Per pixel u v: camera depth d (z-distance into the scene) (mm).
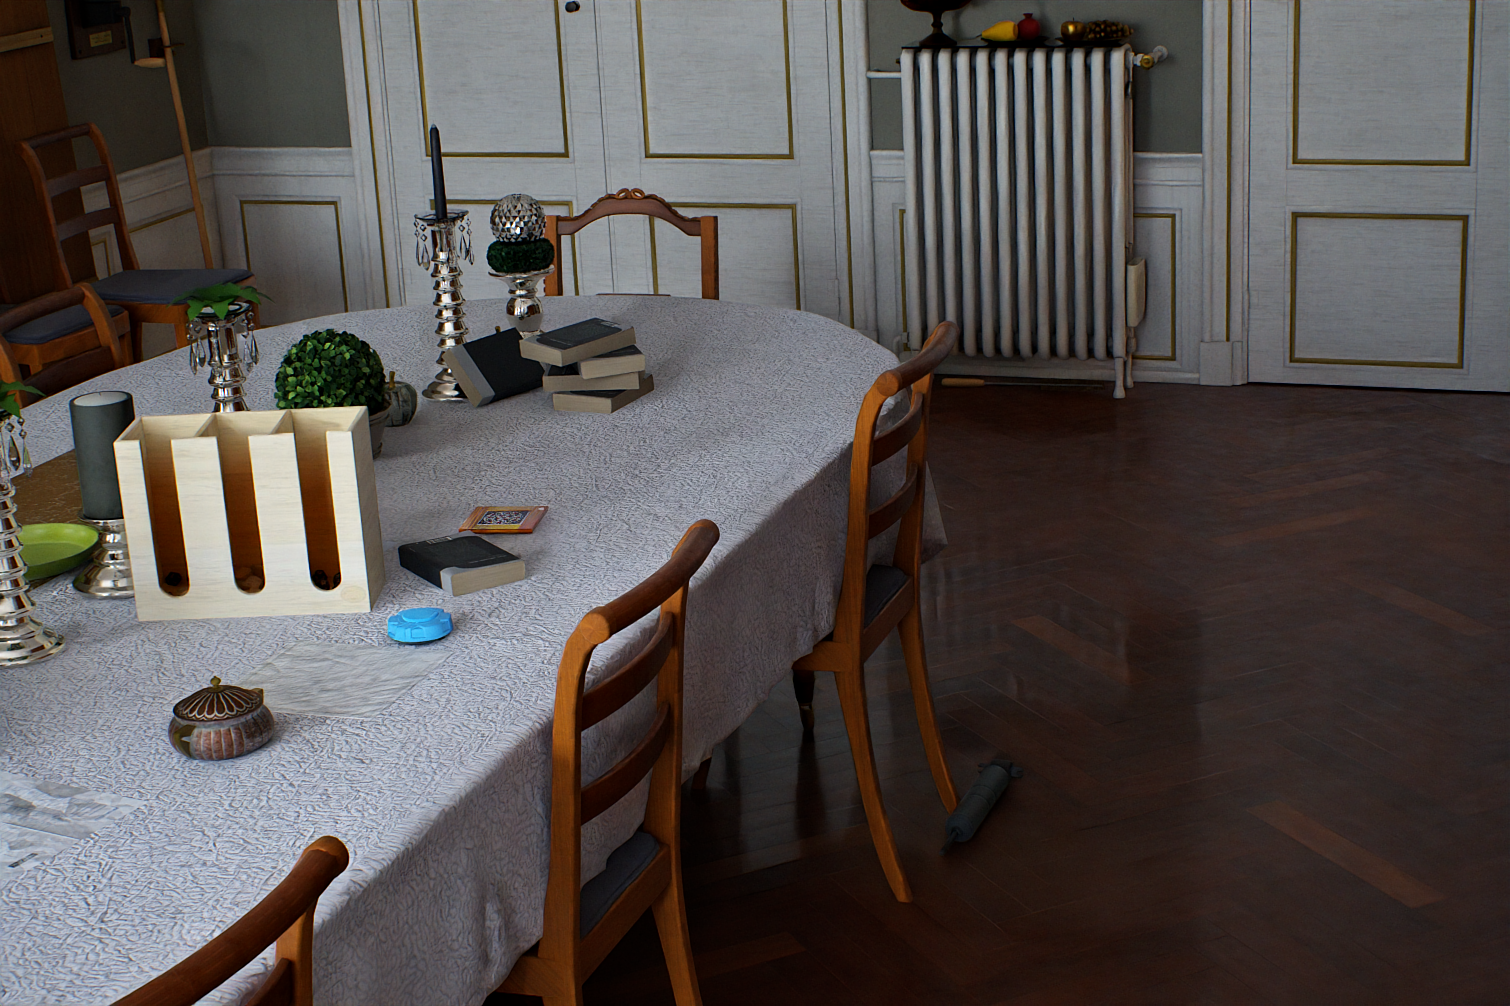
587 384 4162
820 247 7281
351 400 3842
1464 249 6649
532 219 4441
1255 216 6818
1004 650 5032
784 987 3711
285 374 3860
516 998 3719
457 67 7508
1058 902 3936
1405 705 4647
